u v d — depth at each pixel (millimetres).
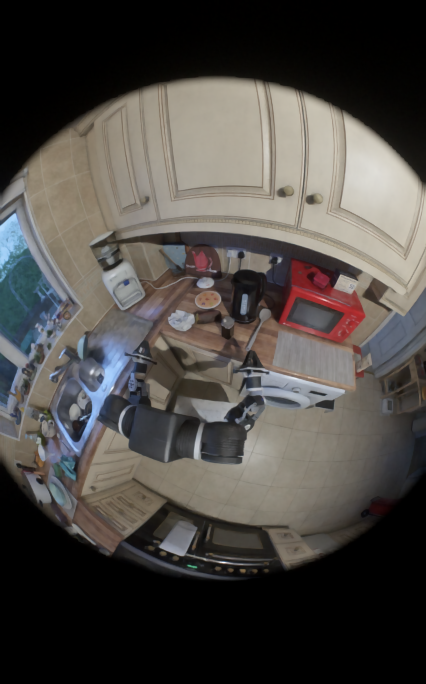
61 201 264
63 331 617
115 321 888
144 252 919
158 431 235
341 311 521
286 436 1082
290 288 596
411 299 321
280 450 1002
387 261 245
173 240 1038
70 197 302
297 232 391
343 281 526
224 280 1061
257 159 228
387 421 752
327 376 575
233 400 1373
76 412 607
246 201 371
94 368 781
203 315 788
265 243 814
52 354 542
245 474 890
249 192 346
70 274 574
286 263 860
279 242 768
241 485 815
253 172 274
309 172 198
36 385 392
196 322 804
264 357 676
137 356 538
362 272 600
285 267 887
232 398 1387
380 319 715
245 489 781
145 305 955
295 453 950
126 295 959
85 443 390
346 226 274
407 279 207
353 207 207
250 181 305
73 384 644
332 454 824
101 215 590
